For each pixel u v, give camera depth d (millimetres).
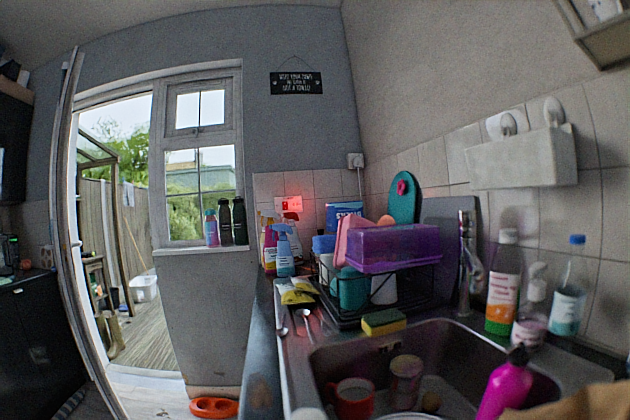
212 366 1235
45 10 534
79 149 1959
